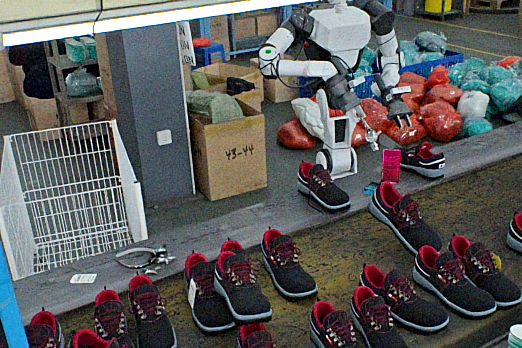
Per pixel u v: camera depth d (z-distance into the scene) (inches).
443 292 71.83
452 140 195.31
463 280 71.40
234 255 67.19
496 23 355.67
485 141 117.95
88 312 74.24
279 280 75.31
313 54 114.85
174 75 149.85
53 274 82.22
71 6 50.24
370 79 218.90
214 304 69.72
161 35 144.37
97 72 214.86
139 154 152.81
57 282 80.44
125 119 155.03
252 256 84.10
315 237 87.98
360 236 87.67
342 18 108.53
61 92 191.46
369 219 92.08
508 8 382.46
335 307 72.97
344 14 109.08
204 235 89.92
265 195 165.53
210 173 160.18
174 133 155.69
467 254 74.08
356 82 98.00
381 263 81.11
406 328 68.45
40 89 205.19
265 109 231.88
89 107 222.93
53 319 66.53
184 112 155.01
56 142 209.64
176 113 153.92
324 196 94.94
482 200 96.00
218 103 156.31
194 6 56.87
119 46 143.31
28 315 74.22
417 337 67.45
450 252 72.75
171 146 156.61
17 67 237.40
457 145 116.76
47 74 207.00
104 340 59.68
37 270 127.28
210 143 156.73
